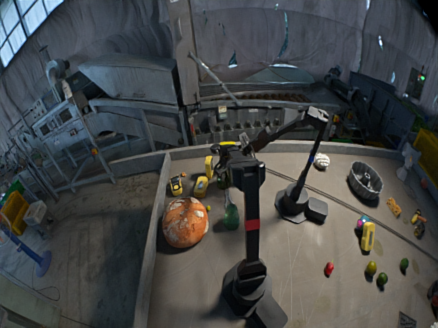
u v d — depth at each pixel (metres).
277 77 2.538
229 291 0.620
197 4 1.757
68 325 1.252
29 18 1.295
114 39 2.021
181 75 1.394
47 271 1.682
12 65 1.698
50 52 1.887
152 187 2.198
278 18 1.749
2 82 1.860
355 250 0.579
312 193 0.819
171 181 1.006
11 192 2.311
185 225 0.724
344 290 0.505
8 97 2.160
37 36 1.576
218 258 0.721
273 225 0.760
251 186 0.407
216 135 1.870
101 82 1.415
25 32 1.409
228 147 0.623
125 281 1.484
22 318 0.834
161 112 1.751
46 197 2.822
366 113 1.423
